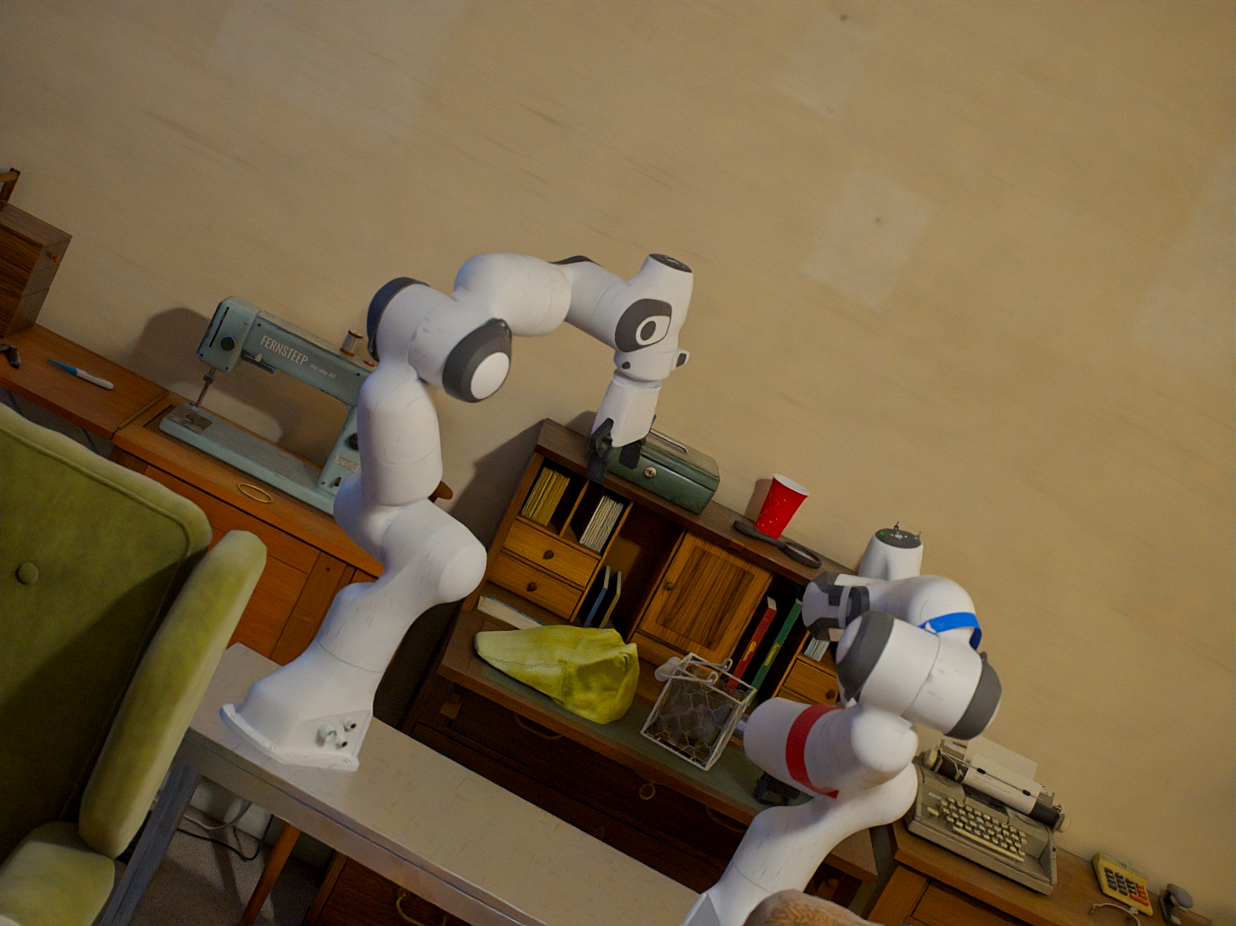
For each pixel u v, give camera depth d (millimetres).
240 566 2709
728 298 4327
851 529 4401
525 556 4213
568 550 4207
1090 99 4226
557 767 4035
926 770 4227
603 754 3682
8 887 2564
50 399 3949
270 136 4306
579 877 3255
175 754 3099
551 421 4350
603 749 3680
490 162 4298
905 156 4262
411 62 4268
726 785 3768
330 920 4110
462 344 2949
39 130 4321
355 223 4330
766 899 2627
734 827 4008
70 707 2769
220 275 4360
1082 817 4492
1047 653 4431
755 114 4259
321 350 4104
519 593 4227
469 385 2954
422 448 3031
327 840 3079
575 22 4241
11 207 4272
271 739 3146
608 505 4208
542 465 4340
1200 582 4391
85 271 4370
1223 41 4194
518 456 4402
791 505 4273
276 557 3988
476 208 4315
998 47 4216
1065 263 4286
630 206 4302
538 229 4318
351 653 3191
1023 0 4197
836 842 3145
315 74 4280
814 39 4228
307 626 4008
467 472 4412
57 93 4307
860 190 4278
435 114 4285
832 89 4244
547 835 3350
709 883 4064
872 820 3126
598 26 4241
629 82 4258
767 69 4243
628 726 3815
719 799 3688
